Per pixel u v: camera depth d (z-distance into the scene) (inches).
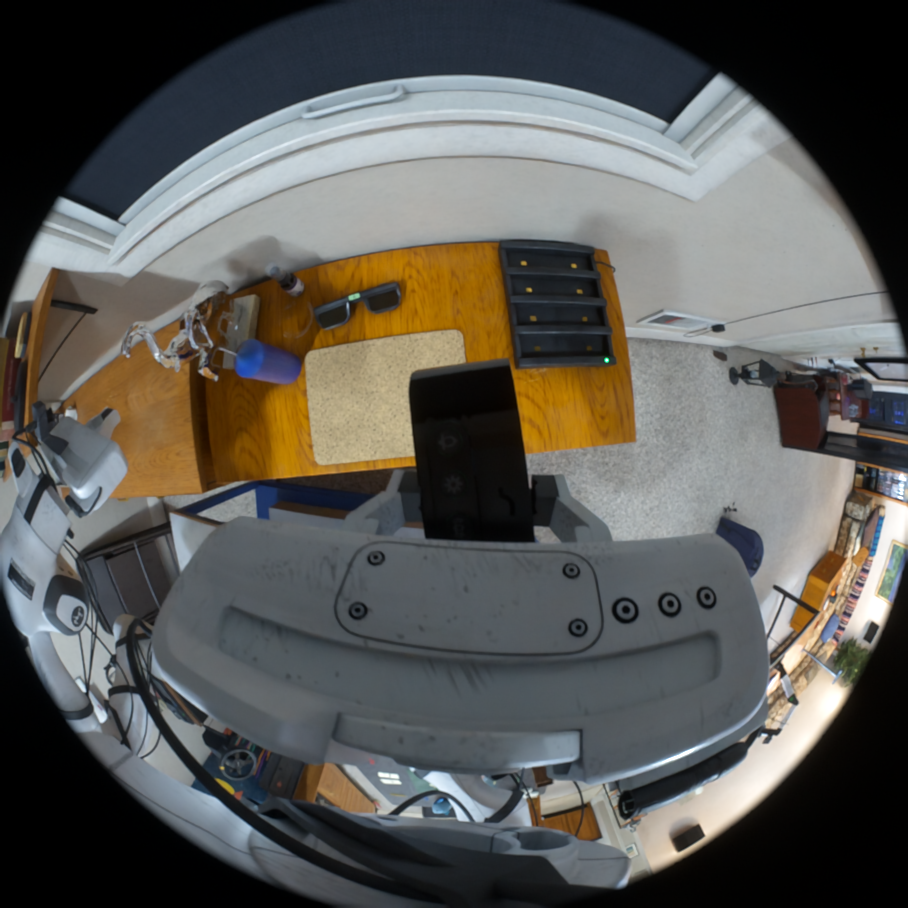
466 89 5.88
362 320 19.28
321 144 7.41
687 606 2.40
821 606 44.65
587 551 3.28
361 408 19.85
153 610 36.73
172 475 20.37
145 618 33.88
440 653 2.42
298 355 19.47
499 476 4.80
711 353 50.19
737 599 2.22
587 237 18.13
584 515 4.19
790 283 13.61
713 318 33.21
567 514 4.43
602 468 52.90
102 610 23.95
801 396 39.67
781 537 57.24
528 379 19.92
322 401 19.75
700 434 52.41
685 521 54.76
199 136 4.06
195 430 20.35
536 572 3.11
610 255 20.62
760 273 15.13
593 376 19.93
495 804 8.51
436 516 4.91
